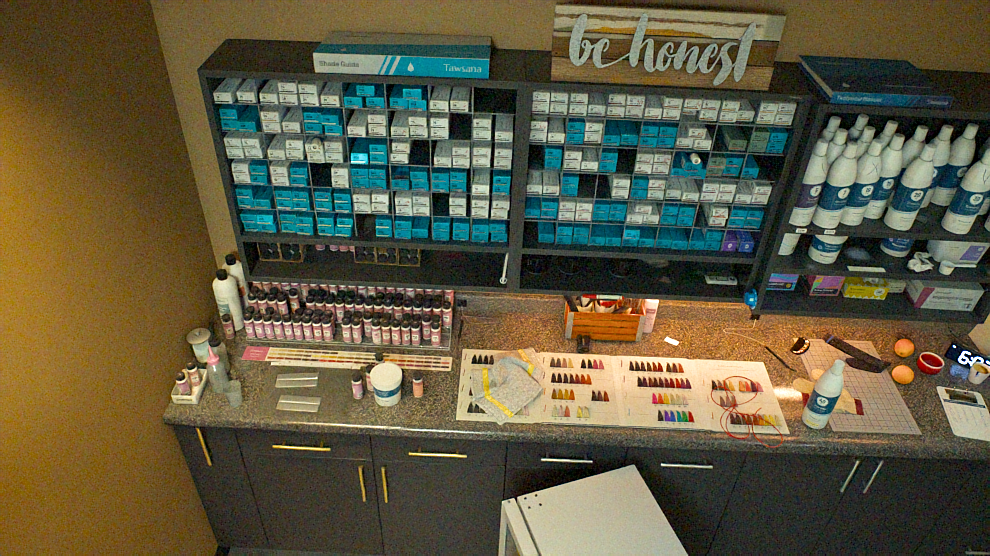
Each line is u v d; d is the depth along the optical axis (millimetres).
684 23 1859
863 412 2397
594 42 1900
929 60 2127
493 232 2306
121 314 2023
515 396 2388
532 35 2128
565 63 1939
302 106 2054
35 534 1665
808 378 2525
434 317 2560
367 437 2370
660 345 2640
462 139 2160
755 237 2301
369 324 2575
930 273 2256
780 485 2455
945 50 2106
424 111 2051
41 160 1634
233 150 2147
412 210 2258
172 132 2287
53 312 1706
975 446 2296
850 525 2590
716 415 2372
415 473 2480
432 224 2290
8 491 1564
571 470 2440
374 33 2116
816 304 2384
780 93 1954
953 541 2636
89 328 1864
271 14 2114
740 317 2743
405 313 2572
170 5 2106
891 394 2470
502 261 2522
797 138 2031
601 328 2621
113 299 1977
